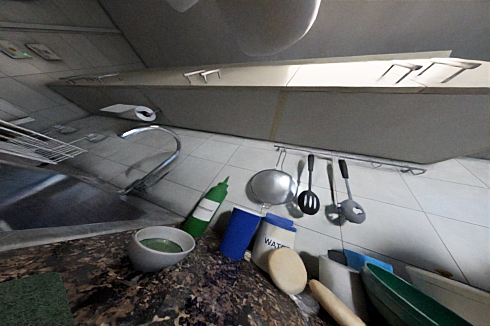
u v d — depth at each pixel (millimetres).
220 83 438
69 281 81
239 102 453
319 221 326
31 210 289
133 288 92
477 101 249
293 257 191
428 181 391
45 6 792
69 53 929
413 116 311
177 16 889
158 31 1021
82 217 270
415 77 312
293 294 149
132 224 190
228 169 493
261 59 969
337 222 321
